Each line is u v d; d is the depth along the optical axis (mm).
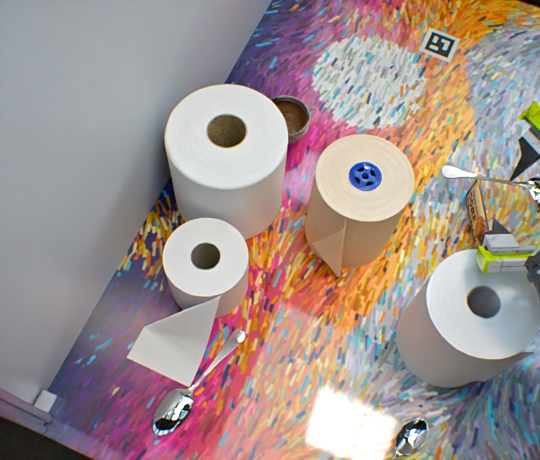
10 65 598
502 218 1169
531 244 1151
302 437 998
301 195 1167
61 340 981
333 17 1336
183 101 995
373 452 995
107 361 1030
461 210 1171
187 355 1035
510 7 1372
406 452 990
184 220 1127
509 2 1378
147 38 852
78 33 687
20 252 754
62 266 880
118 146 899
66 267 893
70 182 804
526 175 1208
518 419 1026
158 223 1130
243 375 1032
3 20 563
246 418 1005
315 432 1002
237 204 990
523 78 1298
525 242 1152
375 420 1014
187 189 984
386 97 1262
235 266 984
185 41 982
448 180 1195
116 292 1076
